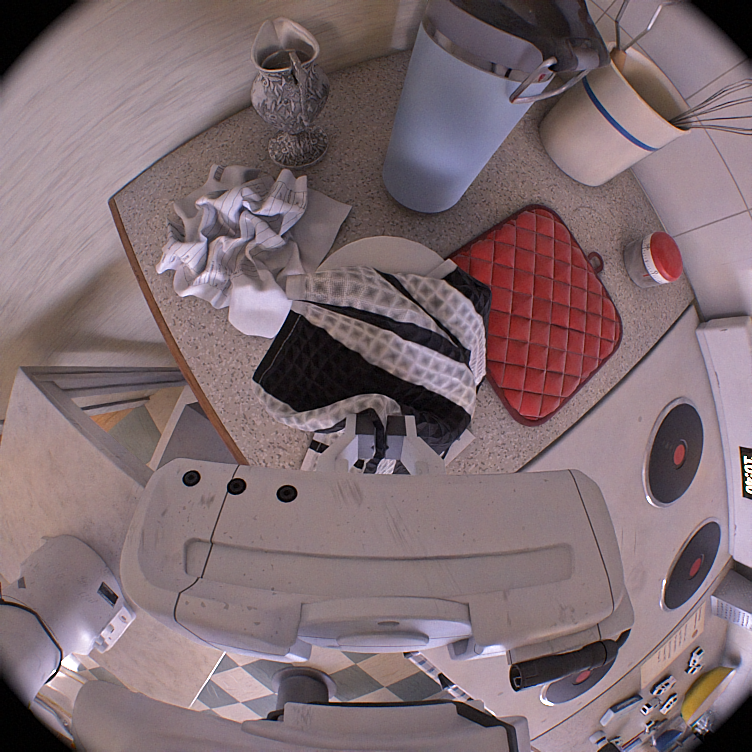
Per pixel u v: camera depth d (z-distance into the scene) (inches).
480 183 12.83
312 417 7.57
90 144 7.62
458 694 18.78
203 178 11.48
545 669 3.20
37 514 12.00
